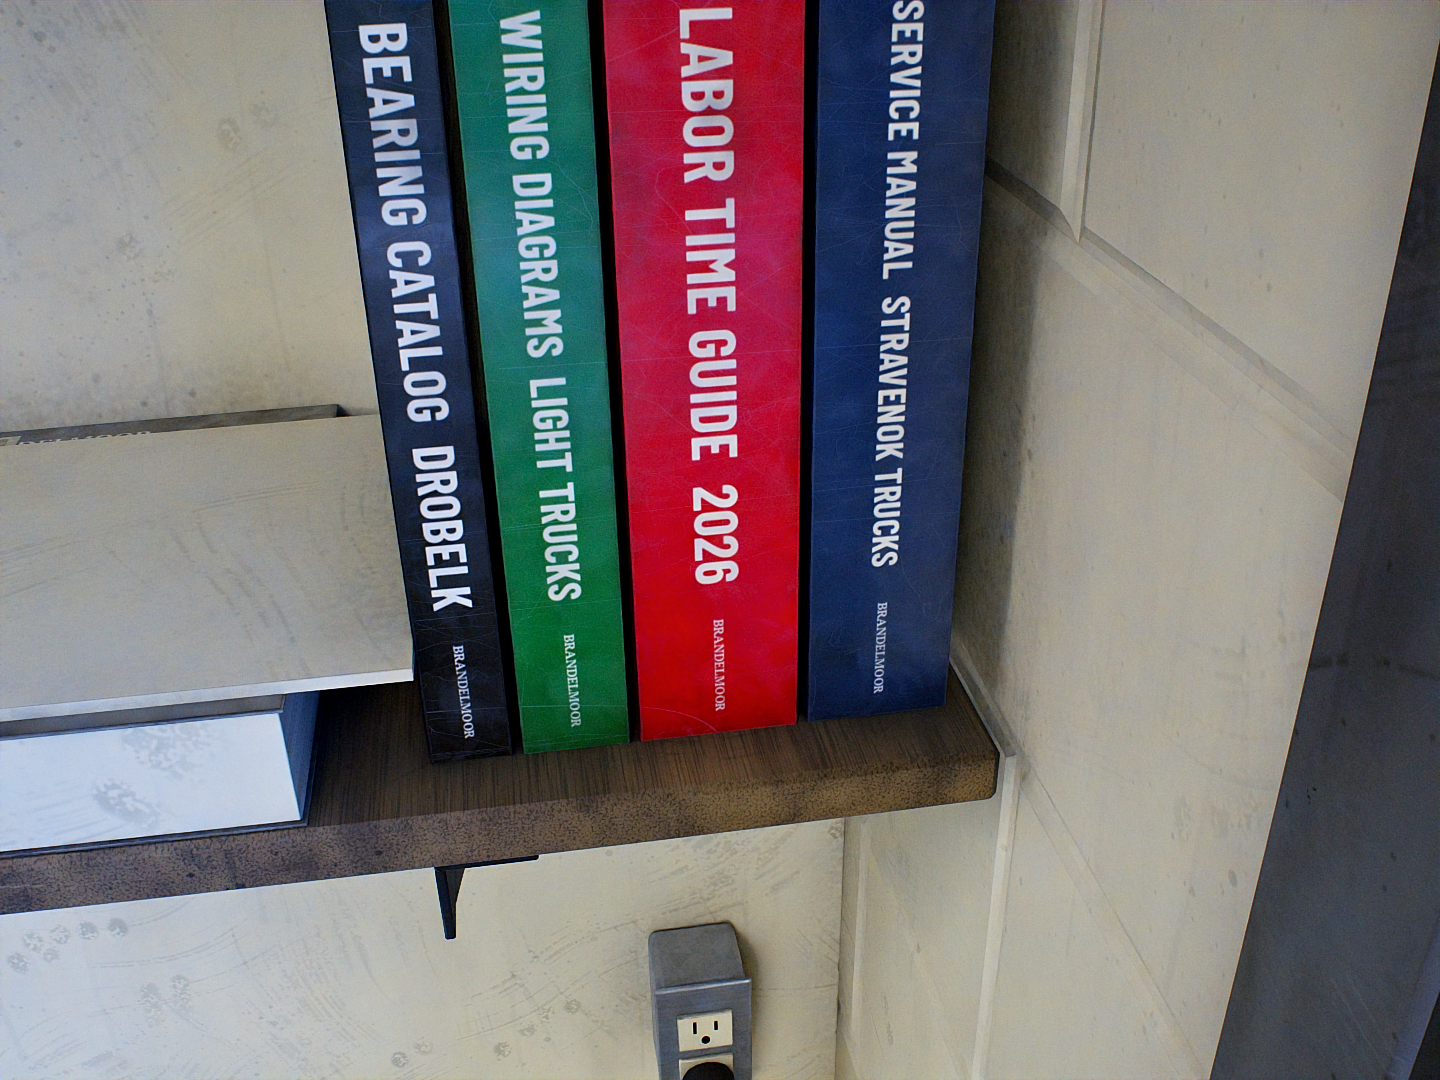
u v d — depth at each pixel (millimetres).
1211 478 369
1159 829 421
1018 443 511
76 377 664
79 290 645
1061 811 502
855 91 426
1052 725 503
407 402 449
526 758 522
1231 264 348
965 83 430
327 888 837
